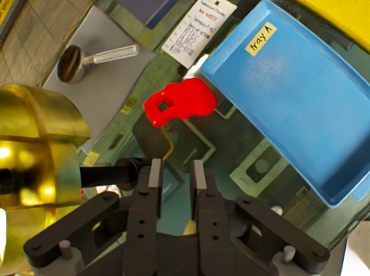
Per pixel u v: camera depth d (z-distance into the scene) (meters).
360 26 0.276
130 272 0.084
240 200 0.140
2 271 0.148
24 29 2.223
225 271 0.087
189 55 0.380
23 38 2.209
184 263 0.101
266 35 0.330
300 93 0.310
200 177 0.163
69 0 1.929
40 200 0.186
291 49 0.316
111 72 0.441
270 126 0.325
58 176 0.181
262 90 0.331
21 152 0.200
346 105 0.285
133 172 0.362
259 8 0.314
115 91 0.433
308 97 0.306
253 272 0.096
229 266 0.089
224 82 0.353
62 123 0.193
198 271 0.096
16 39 2.279
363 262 0.962
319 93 0.300
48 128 0.177
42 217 0.164
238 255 0.105
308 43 0.307
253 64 0.337
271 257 0.120
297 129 0.310
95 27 0.468
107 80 0.444
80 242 0.115
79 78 0.465
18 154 0.202
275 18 0.326
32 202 0.191
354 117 0.280
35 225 0.160
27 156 0.195
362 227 0.987
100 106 0.446
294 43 0.315
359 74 0.254
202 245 0.103
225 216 0.120
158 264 0.099
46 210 0.167
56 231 0.109
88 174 0.296
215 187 0.161
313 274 0.100
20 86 0.195
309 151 0.302
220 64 0.356
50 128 0.179
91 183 0.299
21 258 0.157
